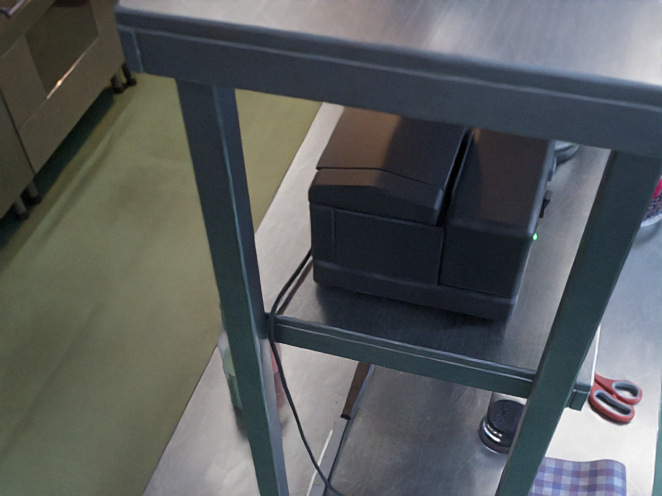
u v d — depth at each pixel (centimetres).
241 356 72.1
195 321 246.5
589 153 82.2
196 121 51.2
